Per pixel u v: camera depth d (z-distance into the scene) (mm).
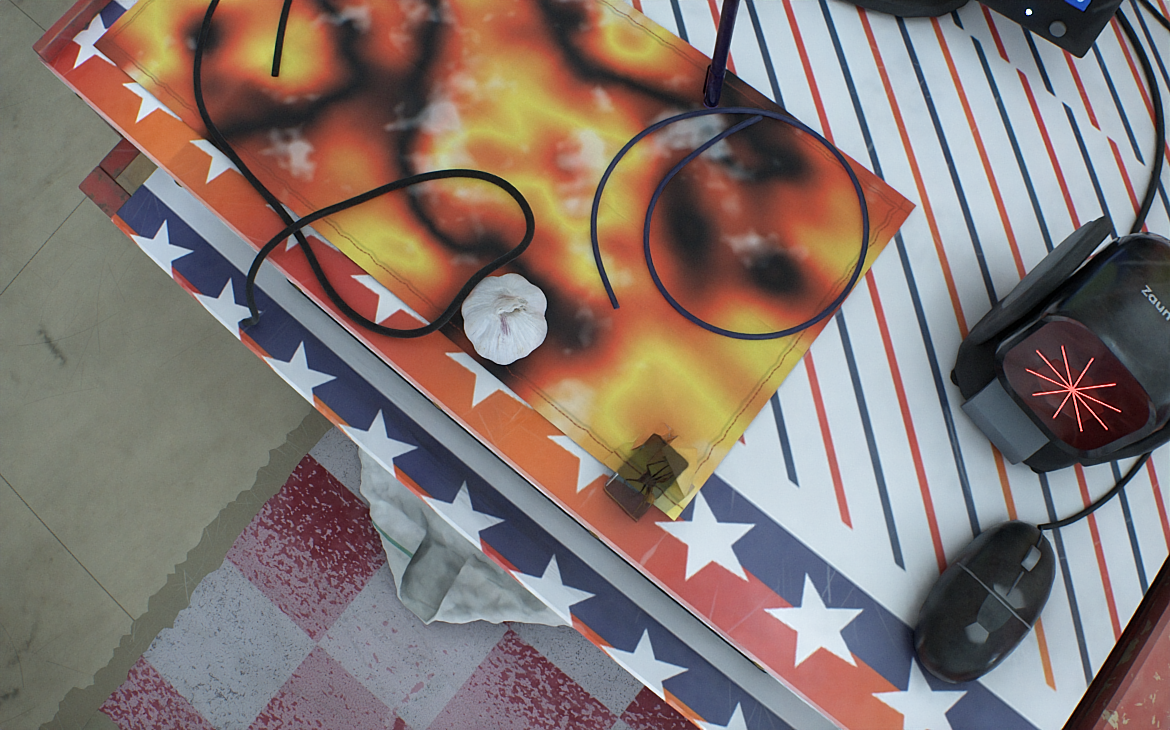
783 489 530
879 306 556
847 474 532
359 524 1315
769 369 545
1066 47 554
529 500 628
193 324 1385
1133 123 590
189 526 1312
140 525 1311
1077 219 572
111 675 1258
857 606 514
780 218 568
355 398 644
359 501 1323
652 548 522
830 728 593
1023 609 479
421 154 576
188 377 1365
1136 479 532
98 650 1266
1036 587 485
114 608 1281
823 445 536
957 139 584
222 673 1262
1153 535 523
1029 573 487
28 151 1459
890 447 536
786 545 523
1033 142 585
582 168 575
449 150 577
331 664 1268
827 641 510
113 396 1357
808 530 525
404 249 562
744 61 596
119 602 1283
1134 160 583
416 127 581
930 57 599
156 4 608
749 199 571
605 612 611
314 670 1266
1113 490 527
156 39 599
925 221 570
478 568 1246
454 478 631
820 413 541
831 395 543
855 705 501
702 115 582
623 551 521
